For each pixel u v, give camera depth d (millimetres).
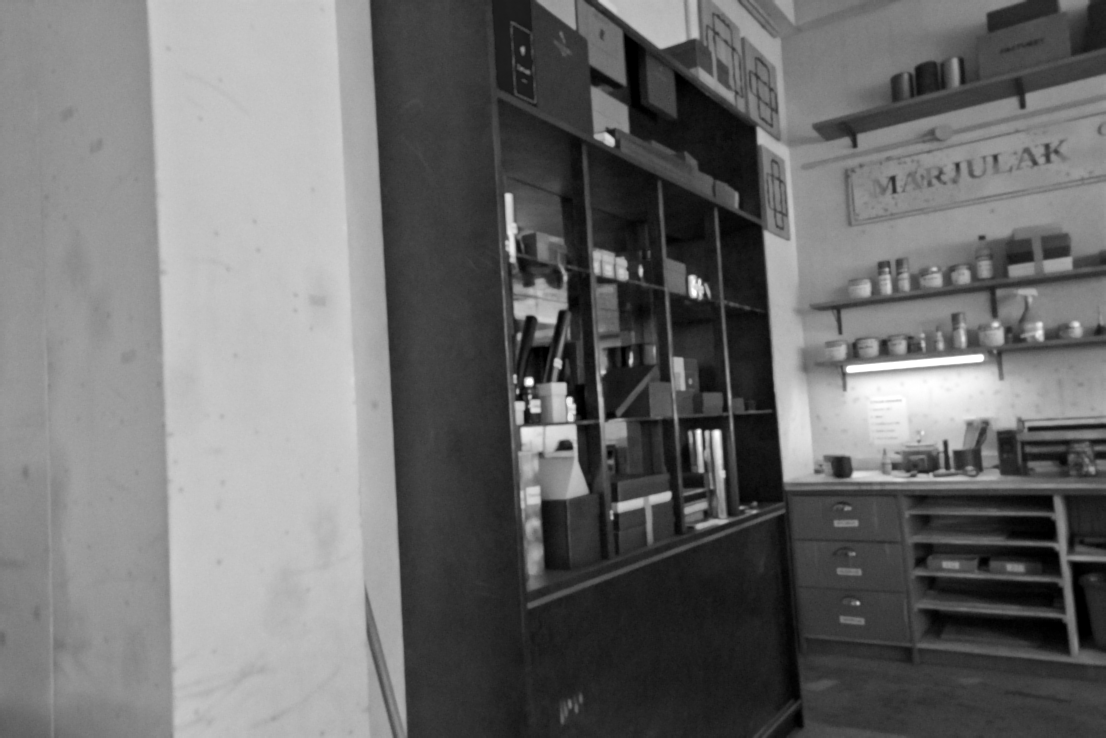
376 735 1888
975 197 4369
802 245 4869
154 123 1216
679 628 2425
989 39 4151
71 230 1332
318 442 1411
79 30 1324
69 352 1331
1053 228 4049
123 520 1242
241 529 1274
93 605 1281
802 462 4648
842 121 4482
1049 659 3628
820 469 4554
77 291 1321
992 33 4144
